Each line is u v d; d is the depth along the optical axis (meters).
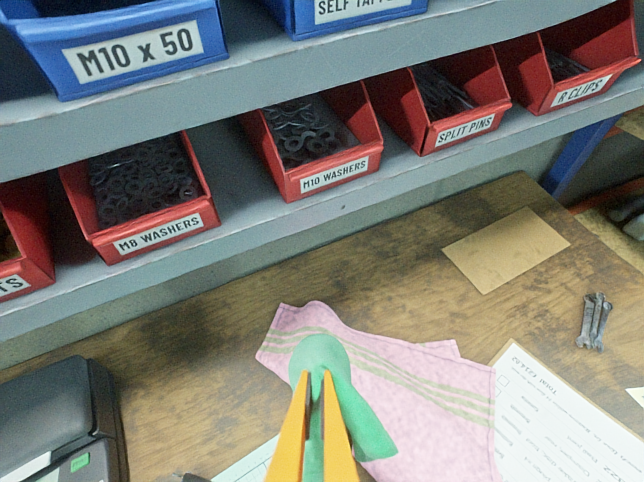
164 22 0.208
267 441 0.573
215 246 0.344
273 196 0.371
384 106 0.424
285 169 0.368
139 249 0.328
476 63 0.409
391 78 0.392
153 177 0.367
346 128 0.409
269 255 0.751
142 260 0.330
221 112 0.247
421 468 0.519
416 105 0.371
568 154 0.893
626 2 0.421
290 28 0.246
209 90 0.232
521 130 0.413
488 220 0.810
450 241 0.781
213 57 0.234
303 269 0.750
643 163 1.237
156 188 0.355
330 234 0.786
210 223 0.343
